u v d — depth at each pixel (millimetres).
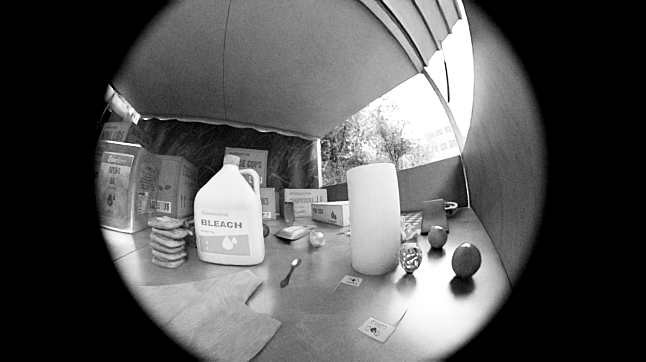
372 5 274
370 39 507
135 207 142
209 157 1025
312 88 963
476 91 90
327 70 781
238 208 242
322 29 462
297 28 445
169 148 740
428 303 73
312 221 866
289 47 567
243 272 184
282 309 106
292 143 1613
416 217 555
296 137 1674
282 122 1440
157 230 108
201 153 956
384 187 217
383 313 85
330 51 619
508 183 61
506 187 66
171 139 760
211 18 228
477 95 93
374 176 225
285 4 292
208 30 285
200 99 775
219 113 1049
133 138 296
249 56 566
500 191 85
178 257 126
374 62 682
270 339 53
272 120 1373
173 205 443
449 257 145
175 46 247
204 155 980
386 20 340
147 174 225
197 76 547
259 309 97
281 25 411
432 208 382
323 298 134
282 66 708
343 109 1271
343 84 925
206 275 135
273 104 1109
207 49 396
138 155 169
